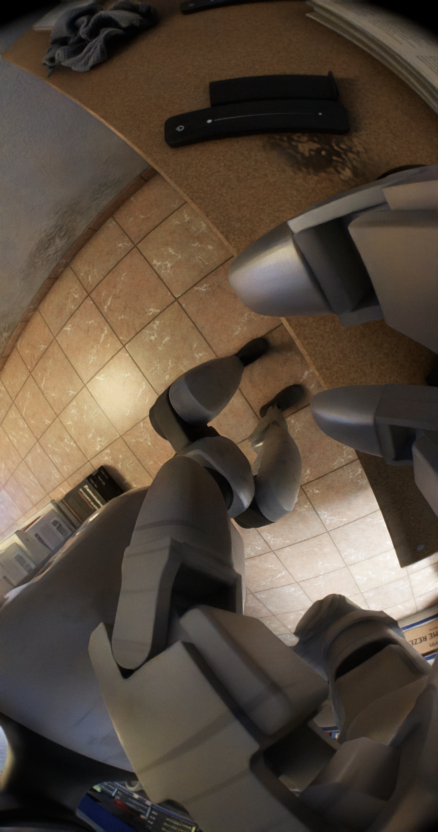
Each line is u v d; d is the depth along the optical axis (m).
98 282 1.077
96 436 1.422
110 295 1.090
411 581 1.259
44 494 1.816
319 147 0.116
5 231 0.610
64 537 1.583
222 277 0.950
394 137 0.090
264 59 0.075
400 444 0.077
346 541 1.263
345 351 0.179
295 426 1.109
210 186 0.152
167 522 0.054
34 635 0.099
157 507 0.059
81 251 1.030
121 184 0.772
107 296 1.095
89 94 0.112
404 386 0.067
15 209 0.554
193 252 0.934
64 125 0.356
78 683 0.093
